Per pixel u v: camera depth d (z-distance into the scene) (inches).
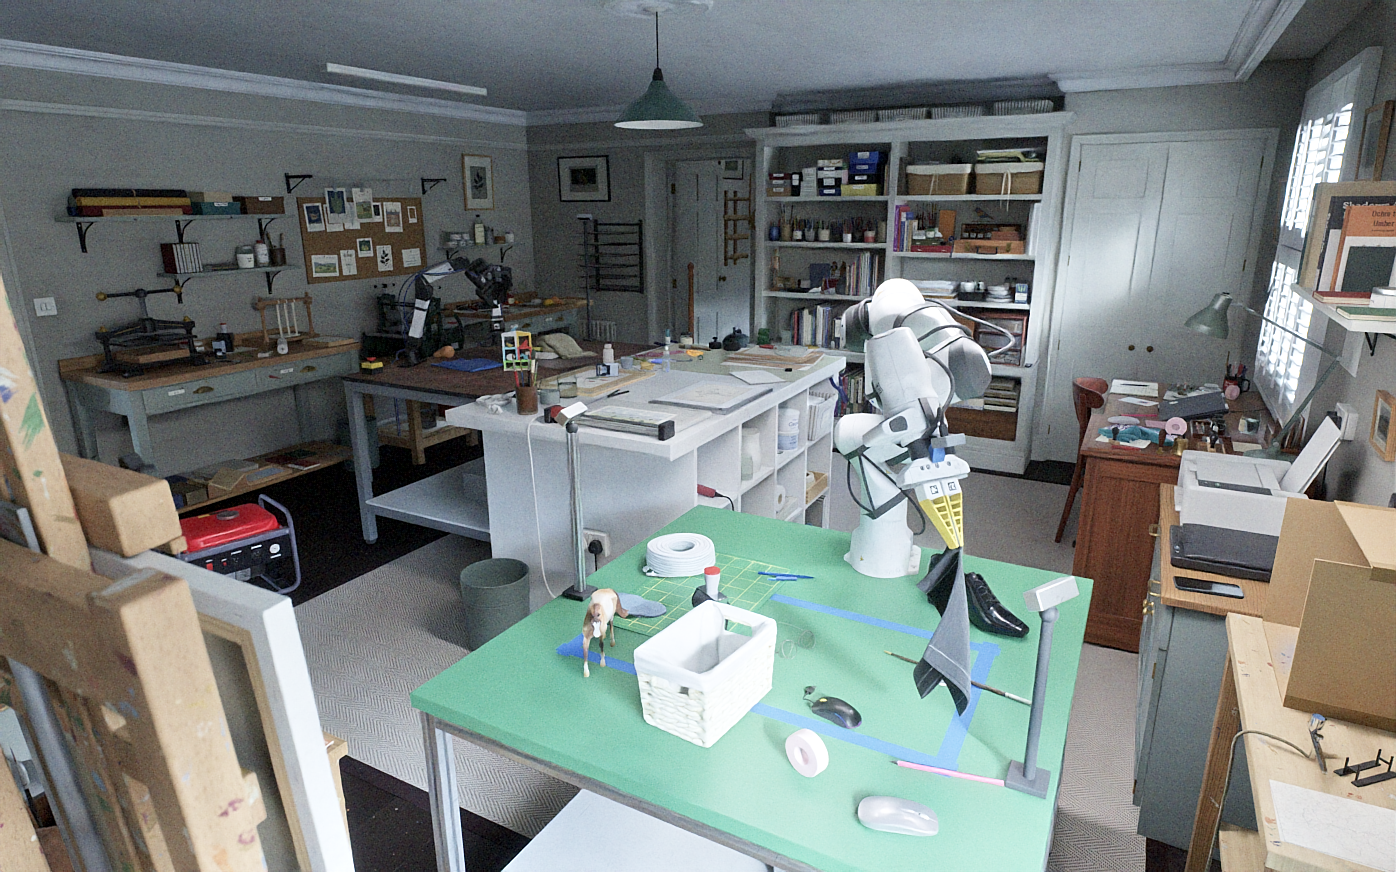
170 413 178.90
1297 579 69.19
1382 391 86.26
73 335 160.83
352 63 168.87
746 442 128.80
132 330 156.22
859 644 65.90
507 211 263.49
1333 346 114.38
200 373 158.86
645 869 71.62
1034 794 48.86
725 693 54.04
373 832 88.27
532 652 65.07
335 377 214.60
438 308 212.52
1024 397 198.41
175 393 156.33
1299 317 131.86
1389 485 82.49
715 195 282.73
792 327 228.10
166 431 178.63
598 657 64.27
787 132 212.65
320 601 139.31
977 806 48.17
